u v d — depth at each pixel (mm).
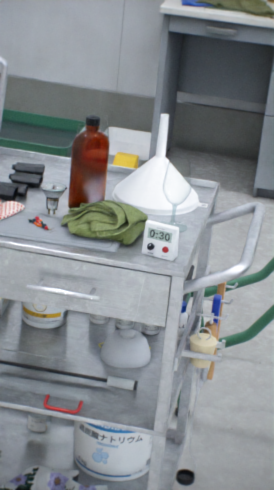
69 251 2316
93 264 2312
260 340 3906
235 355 3791
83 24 5587
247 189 5254
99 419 2459
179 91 5533
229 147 5678
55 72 5713
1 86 2617
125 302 2332
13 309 2886
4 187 2532
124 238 2360
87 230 2356
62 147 5280
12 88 5784
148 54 5581
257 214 2571
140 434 2792
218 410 3465
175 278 2286
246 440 3331
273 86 4928
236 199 5122
